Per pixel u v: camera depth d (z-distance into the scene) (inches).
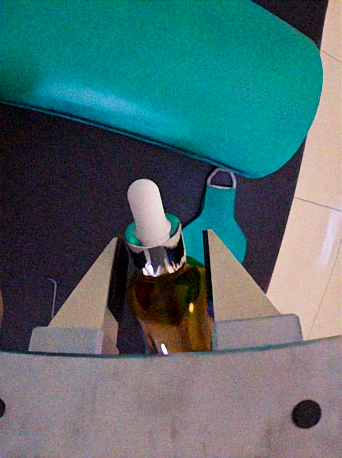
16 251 12.56
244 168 12.63
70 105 9.70
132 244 4.21
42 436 2.22
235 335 3.44
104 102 9.60
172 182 13.87
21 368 2.69
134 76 8.93
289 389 2.26
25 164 11.73
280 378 2.34
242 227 15.57
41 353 2.82
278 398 2.23
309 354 2.42
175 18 8.25
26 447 2.15
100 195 13.09
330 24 36.73
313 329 52.40
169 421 2.24
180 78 9.19
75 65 8.39
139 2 7.77
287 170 15.52
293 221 43.90
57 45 7.80
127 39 8.17
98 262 4.62
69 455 2.10
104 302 4.11
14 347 13.70
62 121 11.69
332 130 41.87
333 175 44.12
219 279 4.10
